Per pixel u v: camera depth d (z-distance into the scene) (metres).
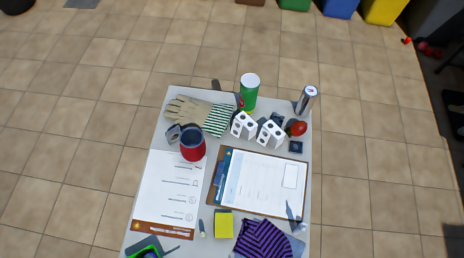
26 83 2.039
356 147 1.854
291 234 0.862
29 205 1.577
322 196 1.680
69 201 1.604
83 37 2.302
